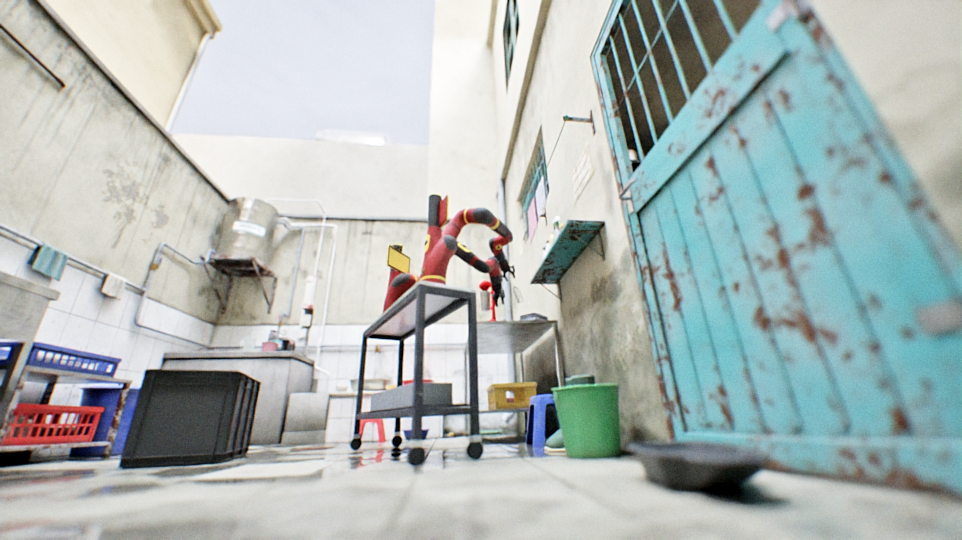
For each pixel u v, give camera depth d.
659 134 3.783
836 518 0.493
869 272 0.656
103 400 2.179
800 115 0.791
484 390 3.948
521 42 3.825
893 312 0.618
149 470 1.397
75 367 1.896
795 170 0.799
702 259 1.104
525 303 3.514
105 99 2.483
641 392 1.401
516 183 4.032
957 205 0.518
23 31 1.936
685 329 1.179
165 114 4.811
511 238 2.546
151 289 2.941
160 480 1.133
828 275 0.730
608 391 1.356
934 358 0.561
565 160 2.342
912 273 0.581
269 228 3.923
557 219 2.170
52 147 2.131
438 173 5.275
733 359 0.978
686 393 1.172
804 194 0.779
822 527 0.464
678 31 2.734
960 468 0.516
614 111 1.694
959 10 0.511
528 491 0.803
